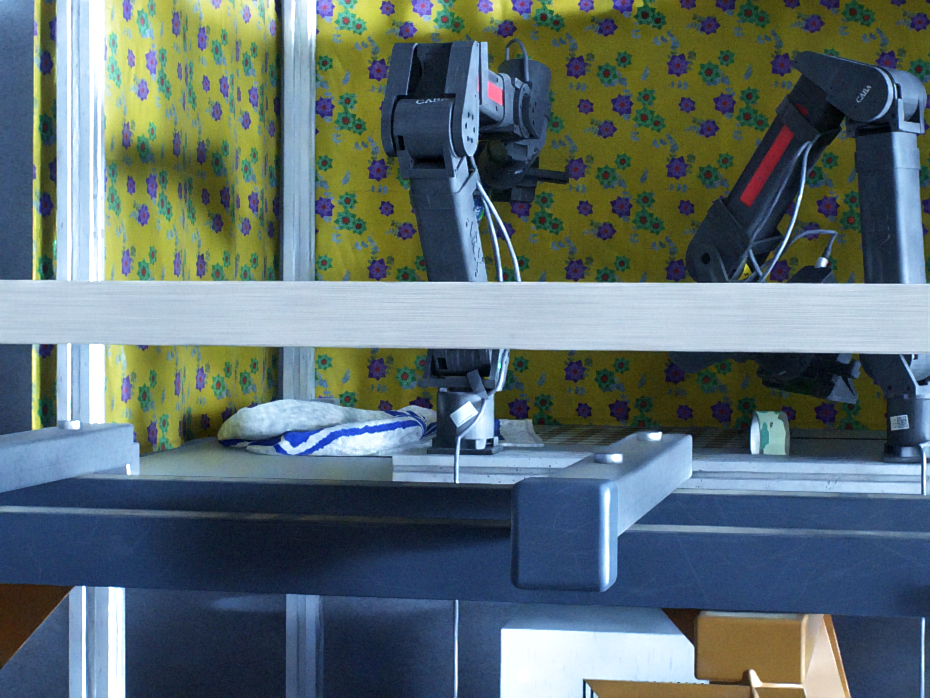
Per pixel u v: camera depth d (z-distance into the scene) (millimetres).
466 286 1175
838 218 3051
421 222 2105
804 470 2090
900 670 3180
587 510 1047
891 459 2085
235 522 1196
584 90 3108
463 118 2034
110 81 2428
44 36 2225
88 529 1216
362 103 3168
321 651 3158
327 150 3170
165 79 2593
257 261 3015
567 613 2789
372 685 3358
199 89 2775
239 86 2949
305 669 3128
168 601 3428
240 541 1196
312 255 3153
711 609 1140
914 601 1116
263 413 2577
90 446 1476
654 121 3081
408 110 2048
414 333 1183
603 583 1048
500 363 2169
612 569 1057
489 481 2144
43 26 2222
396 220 3159
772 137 2183
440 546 1171
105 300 1223
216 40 2824
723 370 3075
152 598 3434
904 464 2074
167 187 2601
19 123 3461
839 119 2176
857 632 3192
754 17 3054
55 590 1524
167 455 2509
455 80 2049
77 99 2205
